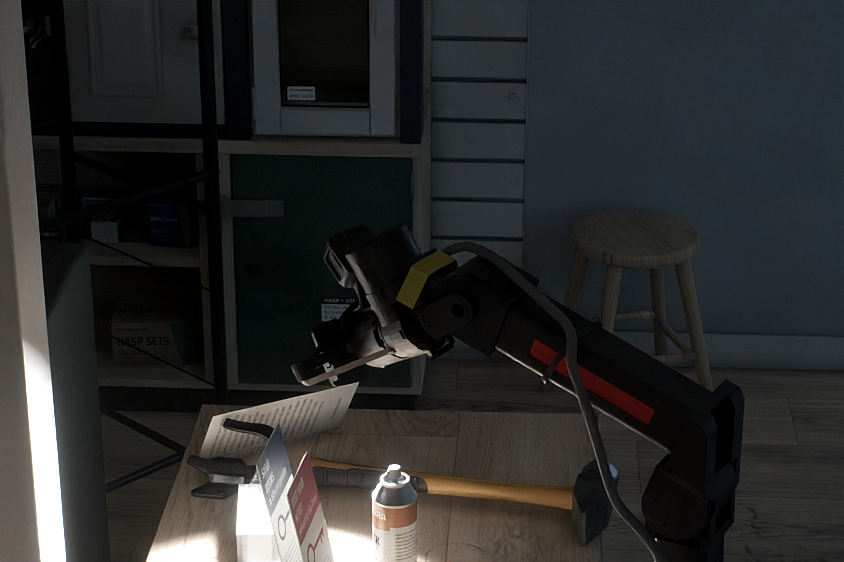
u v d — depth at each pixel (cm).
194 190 466.6
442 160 482.6
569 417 271.3
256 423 252.5
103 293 499.0
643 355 174.4
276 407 256.6
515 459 260.4
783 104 471.0
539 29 467.3
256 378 464.7
